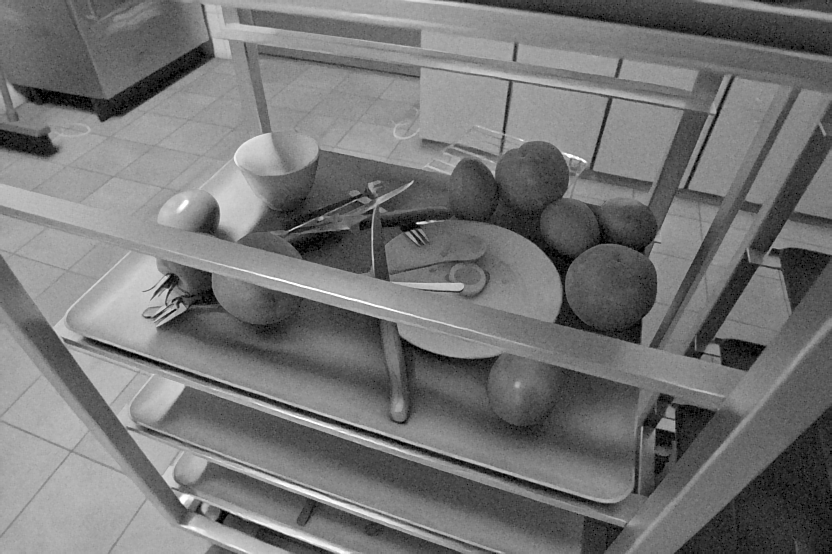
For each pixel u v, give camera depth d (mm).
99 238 346
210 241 347
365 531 681
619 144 1555
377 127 1907
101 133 1859
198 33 2180
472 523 533
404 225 583
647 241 550
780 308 1289
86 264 1362
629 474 389
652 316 1264
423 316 302
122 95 1971
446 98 1638
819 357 192
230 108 2002
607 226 557
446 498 551
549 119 1575
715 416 262
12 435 1004
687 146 553
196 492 716
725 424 248
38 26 1704
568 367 280
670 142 564
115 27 1783
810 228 1528
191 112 1977
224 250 340
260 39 610
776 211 567
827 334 184
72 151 1769
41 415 1039
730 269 645
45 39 1733
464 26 179
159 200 1569
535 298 519
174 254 329
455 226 591
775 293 1327
